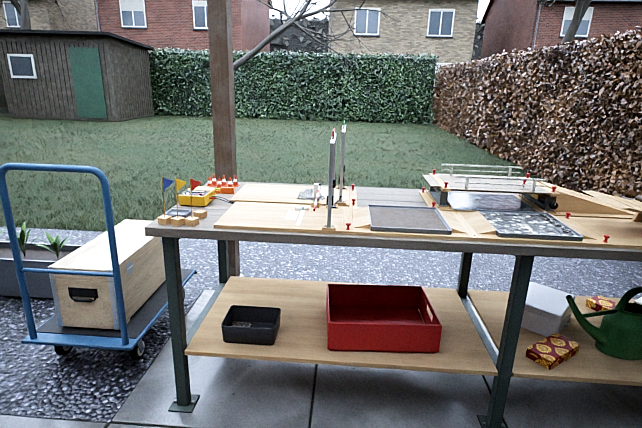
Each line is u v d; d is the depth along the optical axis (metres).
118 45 11.161
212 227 1.324
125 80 11.589
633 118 3.930
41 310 2.165
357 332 1.466
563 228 1.341
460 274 1.927
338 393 1.643
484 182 1.632
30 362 1.774
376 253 3.022
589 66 4.767
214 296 1.886
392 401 1.609
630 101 3.889
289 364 1.802
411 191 1.838
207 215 1.439
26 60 10.904
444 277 2.675
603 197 1.354
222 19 1.894
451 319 1.721
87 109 11.180
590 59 4.754
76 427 1.450
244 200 1.588
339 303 1.762
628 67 3.983
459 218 1.444
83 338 1.671
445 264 2.870
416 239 1.271
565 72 5.204
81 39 10.691
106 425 1.465
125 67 11.541
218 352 1.472
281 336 1.574
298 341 1.547
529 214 1.490
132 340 1.667
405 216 1.429
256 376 1.723
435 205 1.592
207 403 1.573
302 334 1.590
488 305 1.839
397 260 2.913
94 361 1.791
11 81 11.139
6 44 10.844
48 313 2.140
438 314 1.755
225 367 1.772
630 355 1.485
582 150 4.828
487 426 1.495
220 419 1.501
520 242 1.261
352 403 1.593
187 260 2.819
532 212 1.491
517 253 1.252
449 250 1.264
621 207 1.249
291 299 1.843
